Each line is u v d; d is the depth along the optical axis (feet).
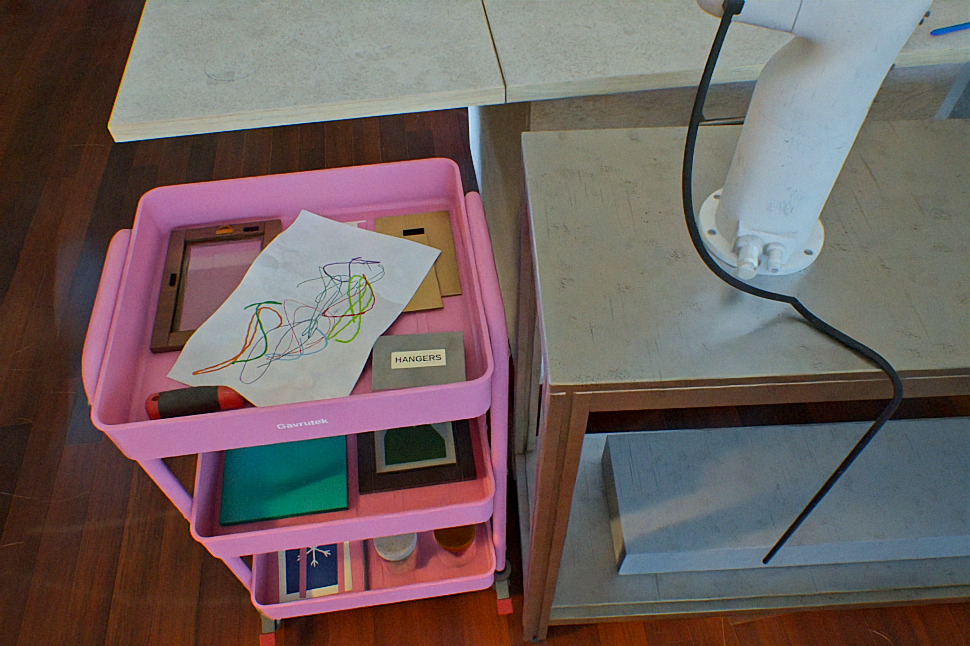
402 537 3.931
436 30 3.296
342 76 3.080
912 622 4.364
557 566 3.280
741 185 2.200
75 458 5.123
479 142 5.740
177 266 2.985
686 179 1.815
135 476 5.032
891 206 2.510
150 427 2.309
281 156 7.156
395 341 2.691
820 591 4.010
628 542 3.861
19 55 8.378
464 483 3.445
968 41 3.205
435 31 3.290
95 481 5.011
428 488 3.431
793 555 3.955
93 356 2.443
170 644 4.341
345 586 4.091
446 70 3.096
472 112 6.036
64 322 5.891
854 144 2.721
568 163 2.668
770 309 2.232
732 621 4.388
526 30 3.286
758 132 2.047
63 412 5.360
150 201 2.999
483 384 2.426
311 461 3.481
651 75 3.074
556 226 2.466
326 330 2.769
